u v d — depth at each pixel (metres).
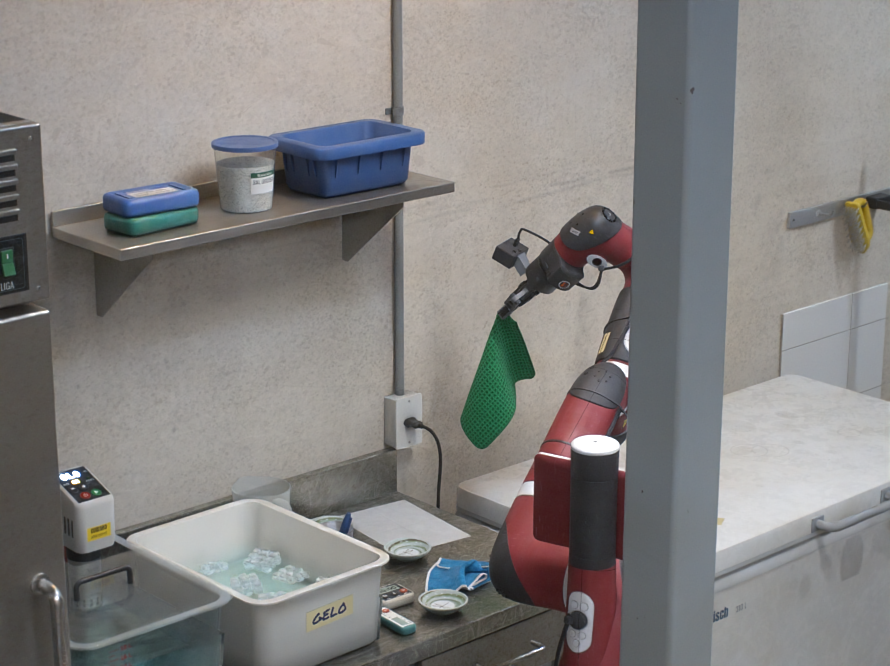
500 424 4.373
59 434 3.979
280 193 4.116
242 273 4.198
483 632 3.961
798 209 5.410
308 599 3.686
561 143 4.747
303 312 4.331
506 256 4.265
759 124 5.222
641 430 1.306
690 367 1.278
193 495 4.238
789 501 4.504
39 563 3.114
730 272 5.273
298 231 4.273
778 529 4.372
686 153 1.233
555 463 3.528
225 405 4.243
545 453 3.546
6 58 3.718
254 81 4.111
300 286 4.310
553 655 4.125
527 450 4.898
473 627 3.939
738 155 5.192
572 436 3.778
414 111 4.418
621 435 3.970
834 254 5.563
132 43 3.895
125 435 4.087
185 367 4.151
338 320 4.402
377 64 4.319
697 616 1.340
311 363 4.377
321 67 4.219
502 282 4.715
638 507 1.322
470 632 3.936
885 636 4.764
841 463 4.729
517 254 4.269
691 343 1.273
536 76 4.644
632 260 1.283
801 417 5.034
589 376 3.864
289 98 4.180
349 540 3.879
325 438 4.451
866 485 4.595
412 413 4.549
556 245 4.194
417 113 4.425
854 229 5.536
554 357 4.890
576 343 4.932
